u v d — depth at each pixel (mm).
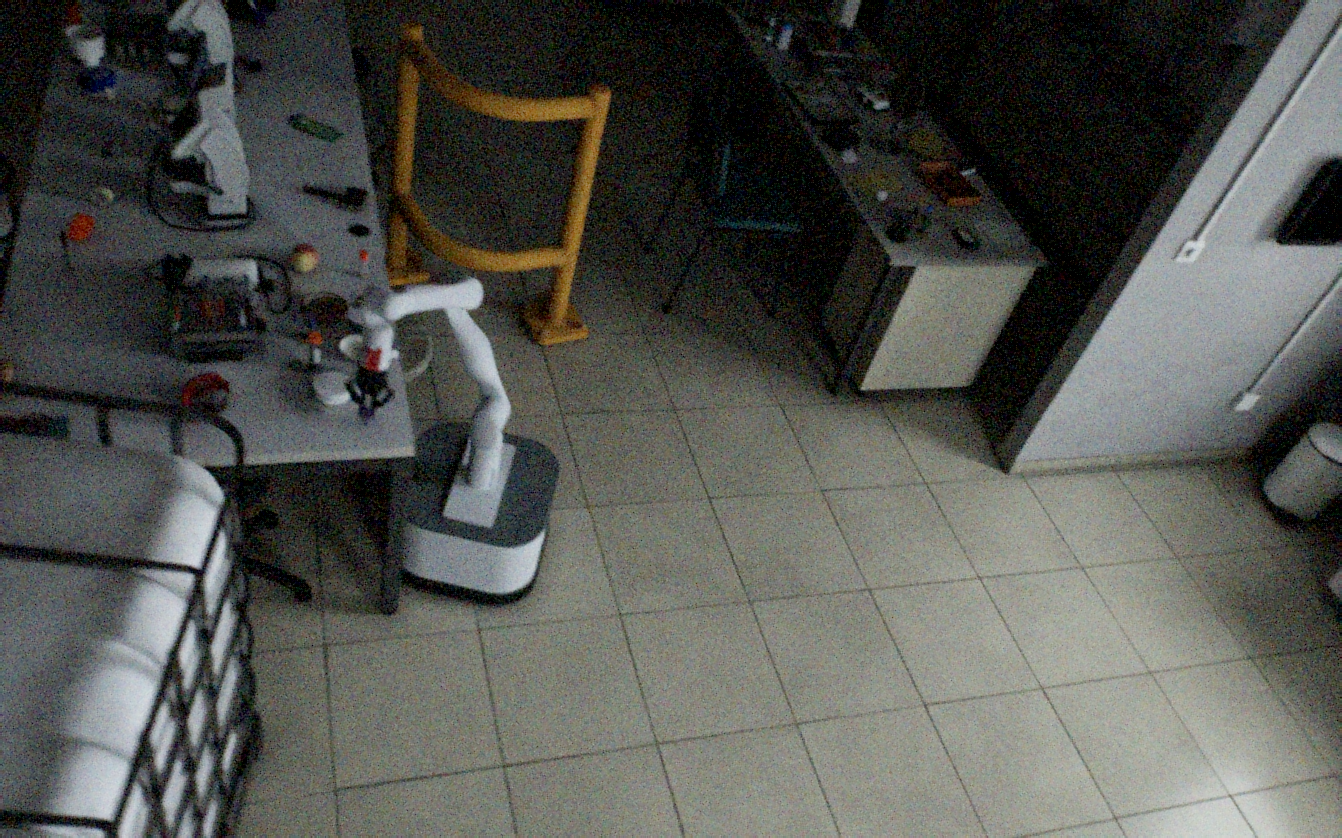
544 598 3540
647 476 4024
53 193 3301
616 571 3679
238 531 2324
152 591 1989
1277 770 3652
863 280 4483
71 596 1925
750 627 3627
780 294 5021
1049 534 4244
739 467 4157
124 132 3594
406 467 2922
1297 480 4515
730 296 4930
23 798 1668
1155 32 5541
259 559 3424
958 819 3275
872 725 3451
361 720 3109
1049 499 4390
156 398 2807
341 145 3799
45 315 2935
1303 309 4182
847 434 4420
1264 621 4145
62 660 1849
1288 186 3659
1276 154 3534
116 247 3186
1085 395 4213
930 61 6535
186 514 2129
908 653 3685
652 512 3902
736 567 3801
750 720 3372
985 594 3949
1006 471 4447
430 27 6178
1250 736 3733
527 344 4412
